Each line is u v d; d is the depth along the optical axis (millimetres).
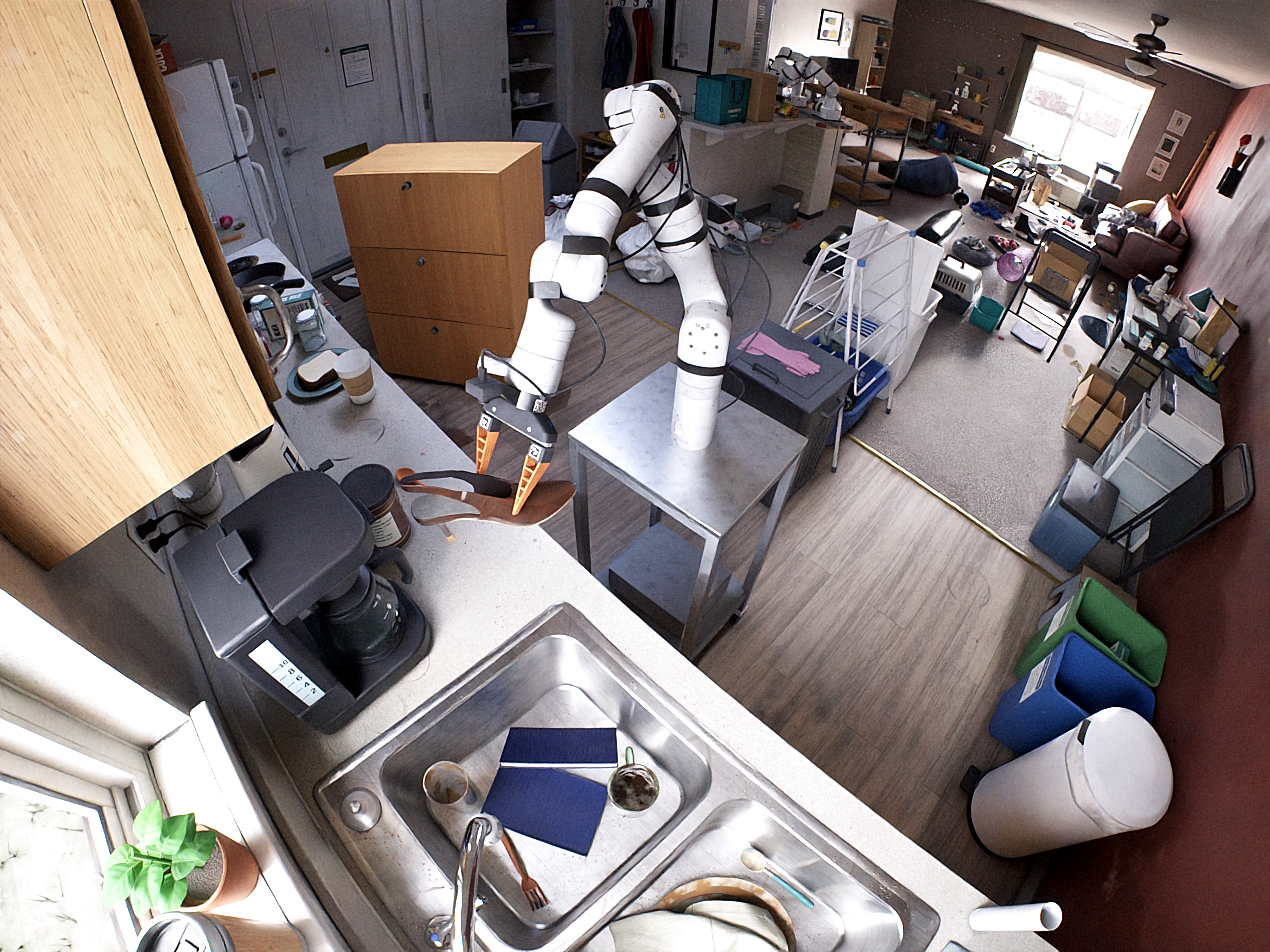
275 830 539
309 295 1369
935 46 6366
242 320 469
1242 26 1724
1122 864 920
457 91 3408
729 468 1195
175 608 713
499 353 2460
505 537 1007
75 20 211
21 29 191
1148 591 1756
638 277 3387
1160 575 1722
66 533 386
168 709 500
